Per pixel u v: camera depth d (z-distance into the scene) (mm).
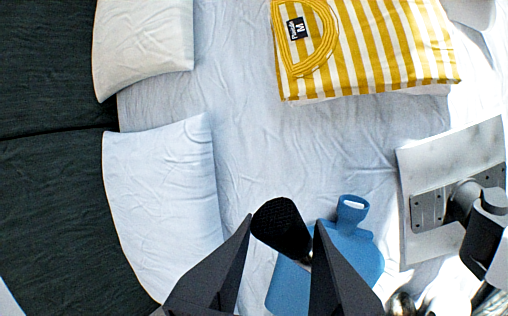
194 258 344
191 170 328
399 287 255
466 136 177
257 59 328
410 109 228
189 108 415
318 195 316
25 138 331
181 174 327
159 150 343
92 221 500
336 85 242
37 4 284
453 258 199
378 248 275
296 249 119
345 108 276
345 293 67
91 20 484
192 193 331
